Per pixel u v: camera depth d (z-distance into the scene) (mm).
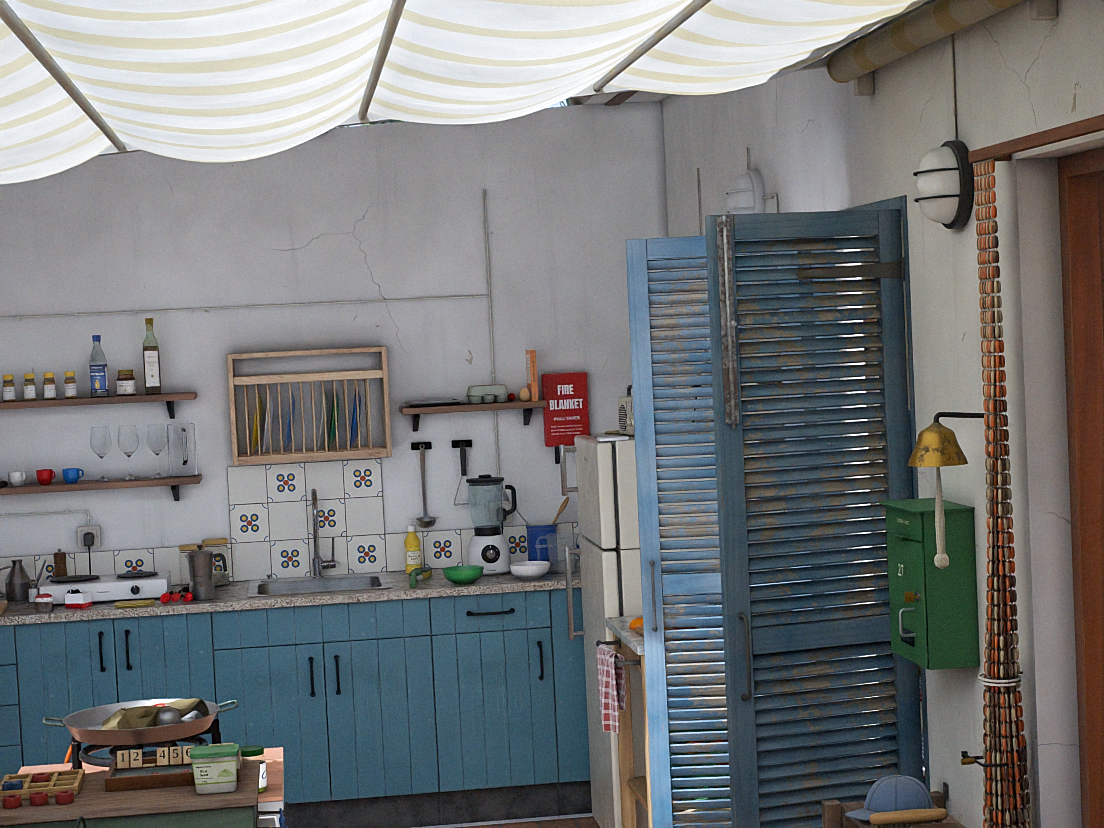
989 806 4166
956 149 4405
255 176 7673
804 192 5802
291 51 3363
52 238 7579
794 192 5915
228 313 7679
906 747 4941
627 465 6669
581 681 7329
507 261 7818
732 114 6664
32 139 4185
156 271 7636
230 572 7708
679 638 5961
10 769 7062
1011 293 4191
